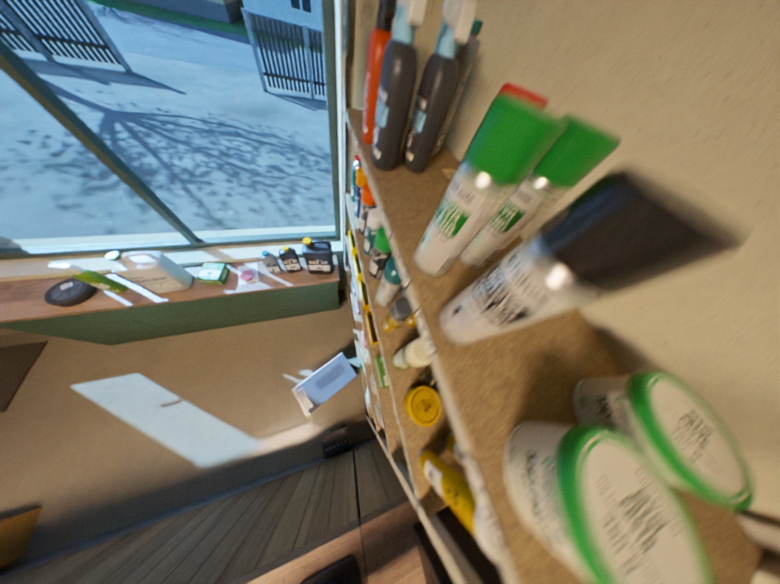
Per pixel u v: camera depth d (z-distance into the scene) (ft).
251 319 5.143
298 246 4.450
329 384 3.812
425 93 1.054
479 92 1.496
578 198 0.315
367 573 1.686
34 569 2.381
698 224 0.202
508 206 0.701
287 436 4.236
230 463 3.789
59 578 2.089
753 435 0.593
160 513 3.224
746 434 0.605
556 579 0.443
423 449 1.341
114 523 3.043
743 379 0.603
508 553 0.469
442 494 0.950
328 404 4.753
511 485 0.520
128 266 2.690
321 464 3.702
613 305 0.916
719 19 0.558
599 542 0.331
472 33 1.106
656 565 0.328
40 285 2.949
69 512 2.987
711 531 0.566
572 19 0.896
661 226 0.219
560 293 0.350
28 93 1.666
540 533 0.442
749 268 0.574
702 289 0.665
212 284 3.609
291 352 5.213
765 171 0.530
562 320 0.945
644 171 0.279
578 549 0.340
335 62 2.095
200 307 3.928
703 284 0.662
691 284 0.687
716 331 0.645
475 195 0.528
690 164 0.654
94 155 2.188
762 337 0.565
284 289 4.205
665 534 0.357
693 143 0.642
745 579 0.513
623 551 0.330
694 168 0.648
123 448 3.538
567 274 0.323
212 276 3.473
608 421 0.598
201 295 3.471
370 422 3.761
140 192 2.684
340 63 1.863
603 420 0.611
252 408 4.365
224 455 3.832
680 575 0.326
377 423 3.043
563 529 0.376
